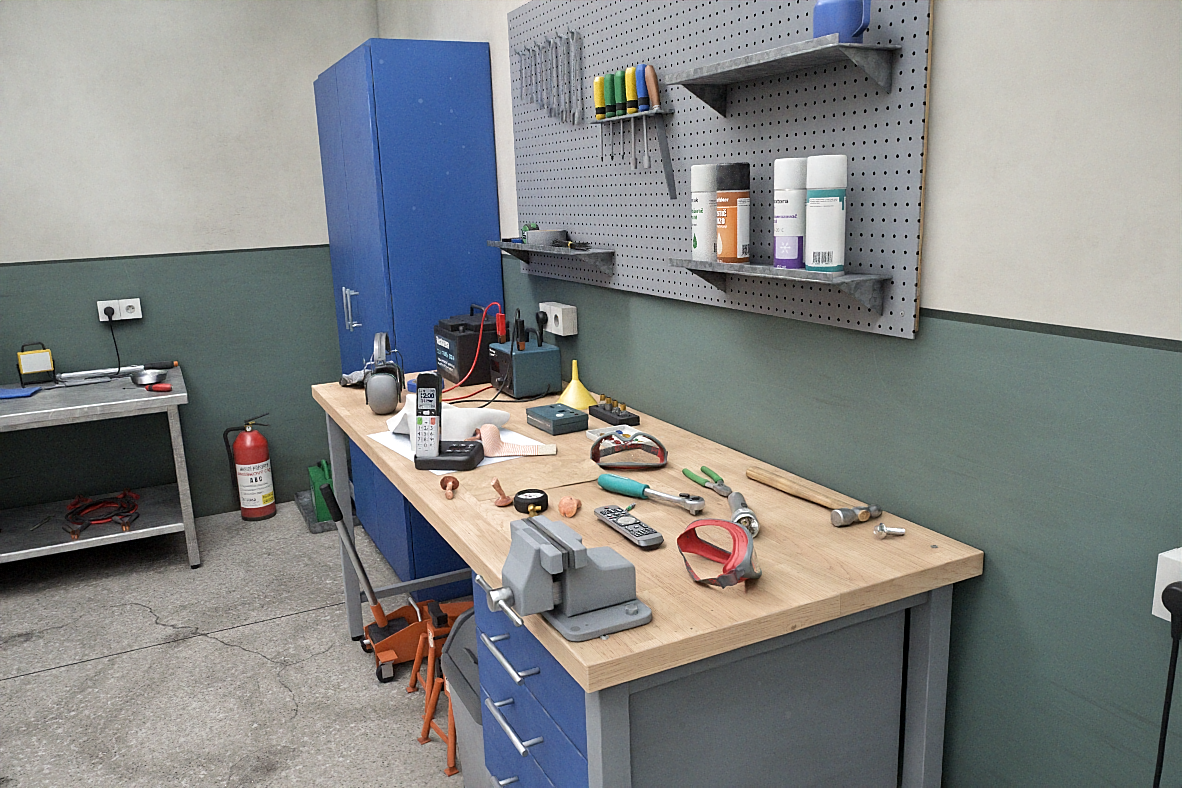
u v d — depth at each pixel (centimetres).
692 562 141.2
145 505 386.0
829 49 139.1
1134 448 117.5
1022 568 135.8
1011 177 128.7
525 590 117.6
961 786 152.8
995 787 146.2
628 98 210.0
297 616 322.7
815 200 147.9
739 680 133.9
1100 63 114.9
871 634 144.6
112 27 376.6
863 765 149.7
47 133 373.5
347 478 290.8
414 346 307.3
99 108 380.0
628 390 243.2
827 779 146.4
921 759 149.3
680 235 205.3
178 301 407.2
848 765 148.0
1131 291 115.1
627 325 238.8
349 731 251.9
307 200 423.5
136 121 386.8
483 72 300.2
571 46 241.7
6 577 367.0
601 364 255.9
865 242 153.1
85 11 371.4
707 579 130.9
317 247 429.5
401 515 321.5
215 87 397.7
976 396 139.3
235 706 266.5
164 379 373.4
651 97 201.2
